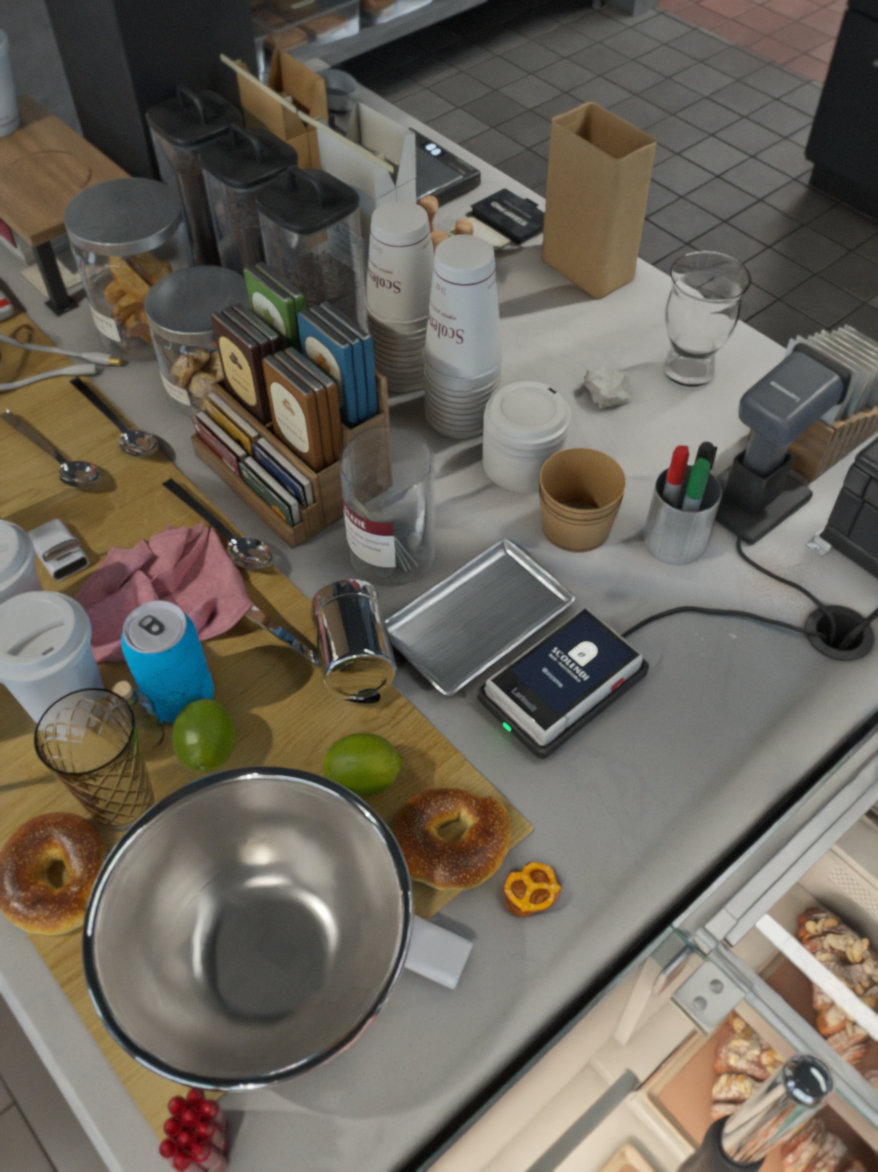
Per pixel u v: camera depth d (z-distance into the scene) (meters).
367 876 0.889
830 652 1.080
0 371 1.332
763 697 1.051
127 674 1.064
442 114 3.341
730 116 3.332
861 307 2.774
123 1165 0.805
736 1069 1.026
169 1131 0.732
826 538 1.156
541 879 0.925
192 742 0.960
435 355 1.185
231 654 1.078
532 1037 0.868
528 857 0.952
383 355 1.278
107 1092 0.836
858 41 2.685
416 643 1.085
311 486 1.129
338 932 0.903
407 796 0.984
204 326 1.186
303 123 1.424
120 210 1.250
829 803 0.968
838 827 0.957
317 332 1.062
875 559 1.119
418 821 0.937
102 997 0.780
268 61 3.097
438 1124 0.826
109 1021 0.769
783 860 0.935
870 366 1.157
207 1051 0.821
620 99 3.391
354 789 0.950
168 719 1.015
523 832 0.963
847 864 1.097
